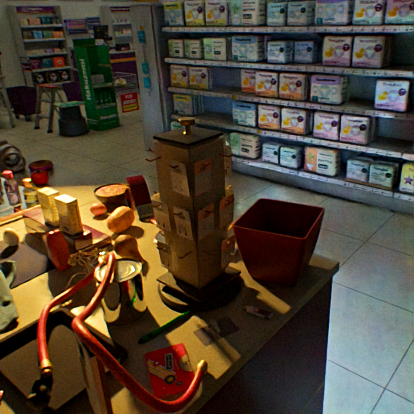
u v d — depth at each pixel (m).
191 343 0.907
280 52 3.798
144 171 4.644
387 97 3.337
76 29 10.244
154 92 4.880
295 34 4.054
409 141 3.676
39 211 1.385
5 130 6.497
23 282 1.133
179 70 4.651
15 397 0.795
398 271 2.743
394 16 3.115
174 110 5.108
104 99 6.295
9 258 1.249
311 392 1.254
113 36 10.661
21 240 1.353
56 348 0.904
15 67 9.382
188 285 1.043
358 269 2.774
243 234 1.041
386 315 2.353
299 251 0.992
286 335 1.024
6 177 1.654
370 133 3.596
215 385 0.816
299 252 0.994
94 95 6.099
